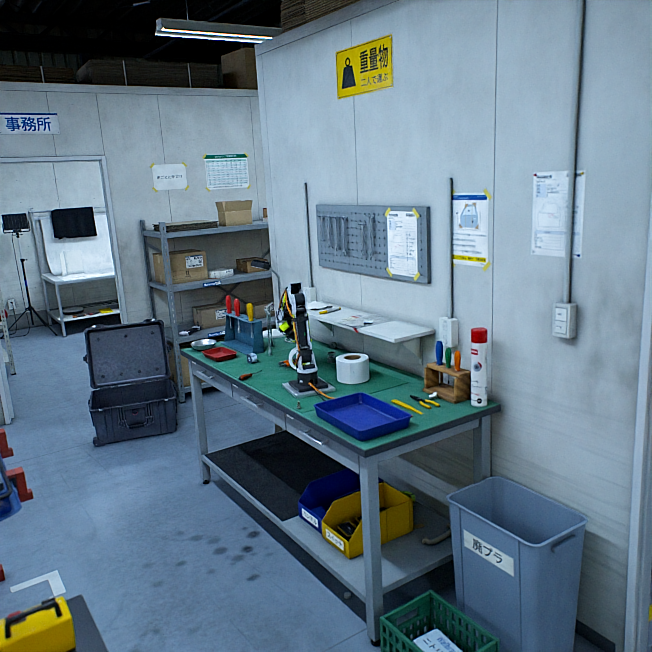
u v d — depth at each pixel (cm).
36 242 831.5
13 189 813.0
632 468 219.2
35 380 618.9
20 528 352.8
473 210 258.2
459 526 243.9
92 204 867.1
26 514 367.3
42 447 459.3
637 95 195.8
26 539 341.5
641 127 196.4
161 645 258.2
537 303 239.8
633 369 212.2
